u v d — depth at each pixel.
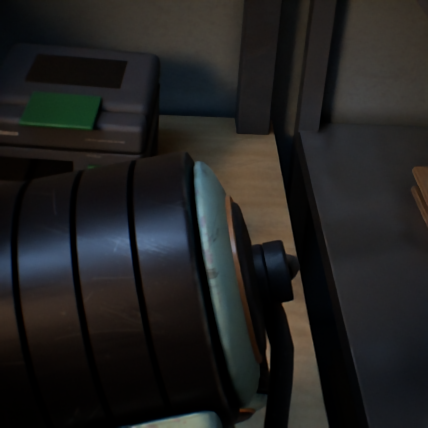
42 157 0.873
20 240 0.184
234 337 0.186
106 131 0.862
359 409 0.786
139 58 0.987
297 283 0.904
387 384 0.796
